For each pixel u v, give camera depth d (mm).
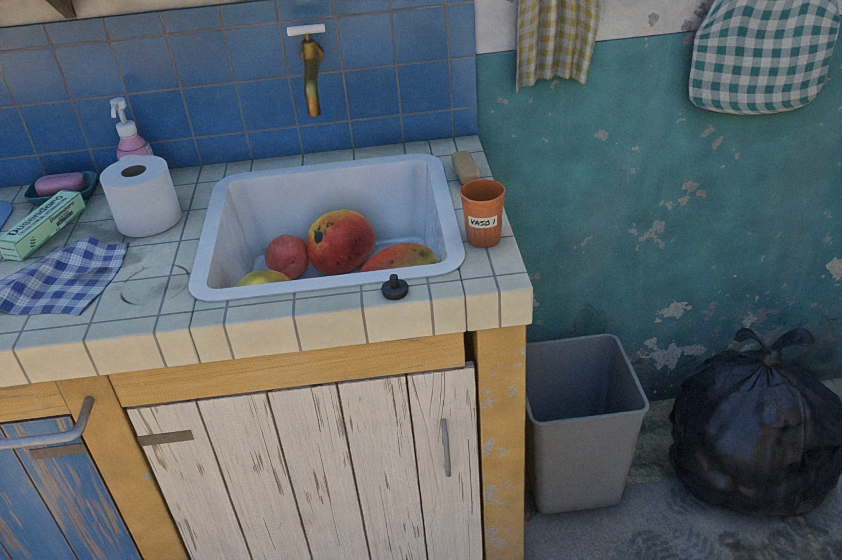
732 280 1812
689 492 1797
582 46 1400
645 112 1530
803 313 1898
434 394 1275
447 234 1226
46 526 1379
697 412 1681
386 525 1472
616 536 1717
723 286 1821
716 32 1397
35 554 1423
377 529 1477
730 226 1718
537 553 1698
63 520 1374
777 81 1463
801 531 1692
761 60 1437
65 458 1281
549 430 1575
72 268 1233
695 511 1754
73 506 1354
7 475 1292
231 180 1429
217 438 1287
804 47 1430
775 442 1604
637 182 1626
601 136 1552
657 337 1899
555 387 1827
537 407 1857
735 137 1583
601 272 1760
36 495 1328
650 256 1746
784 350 1969
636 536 1713
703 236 1727
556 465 1655
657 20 1420
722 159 1612
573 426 1574
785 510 1673
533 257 1717
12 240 1251
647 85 1496
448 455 1314
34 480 1306
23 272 1236
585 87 1486
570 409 1870
